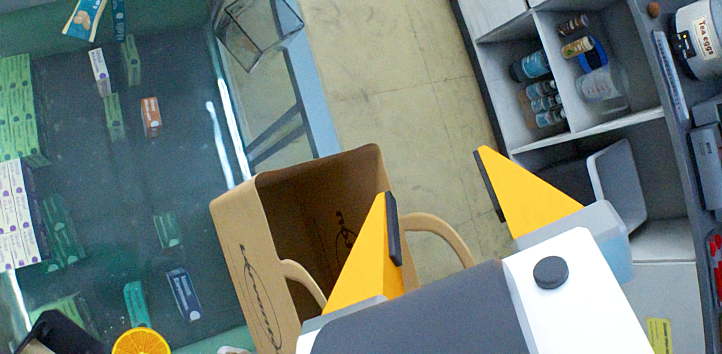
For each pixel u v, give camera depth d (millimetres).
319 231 581
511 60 1995
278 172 397
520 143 1941
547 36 1605
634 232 1787
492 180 126
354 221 486
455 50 2002
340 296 119
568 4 1603
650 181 1820
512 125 1933
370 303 107
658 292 1397
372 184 432
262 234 373
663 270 1366
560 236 76
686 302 1302
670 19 1339
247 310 542
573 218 94
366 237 137
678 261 1327
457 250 346
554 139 1686
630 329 56
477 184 1947
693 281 1268
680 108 1250
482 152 142
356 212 477
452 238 348
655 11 1225
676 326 1348
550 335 63
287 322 384
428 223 370
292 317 365
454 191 1884
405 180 1782
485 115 2026
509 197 116
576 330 61
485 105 2028
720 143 1172
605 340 57
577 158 1773
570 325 62
